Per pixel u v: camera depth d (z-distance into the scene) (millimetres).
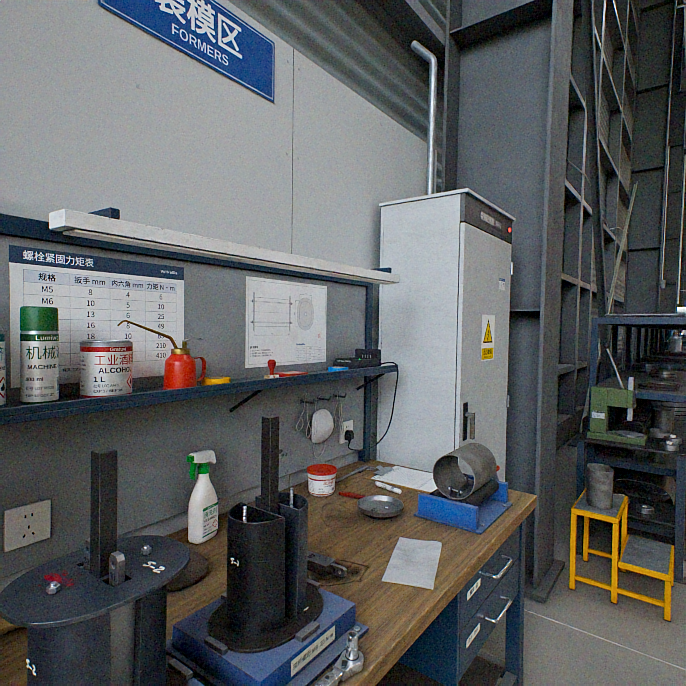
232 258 1153
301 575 901
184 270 1340
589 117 4039
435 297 2007
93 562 644
